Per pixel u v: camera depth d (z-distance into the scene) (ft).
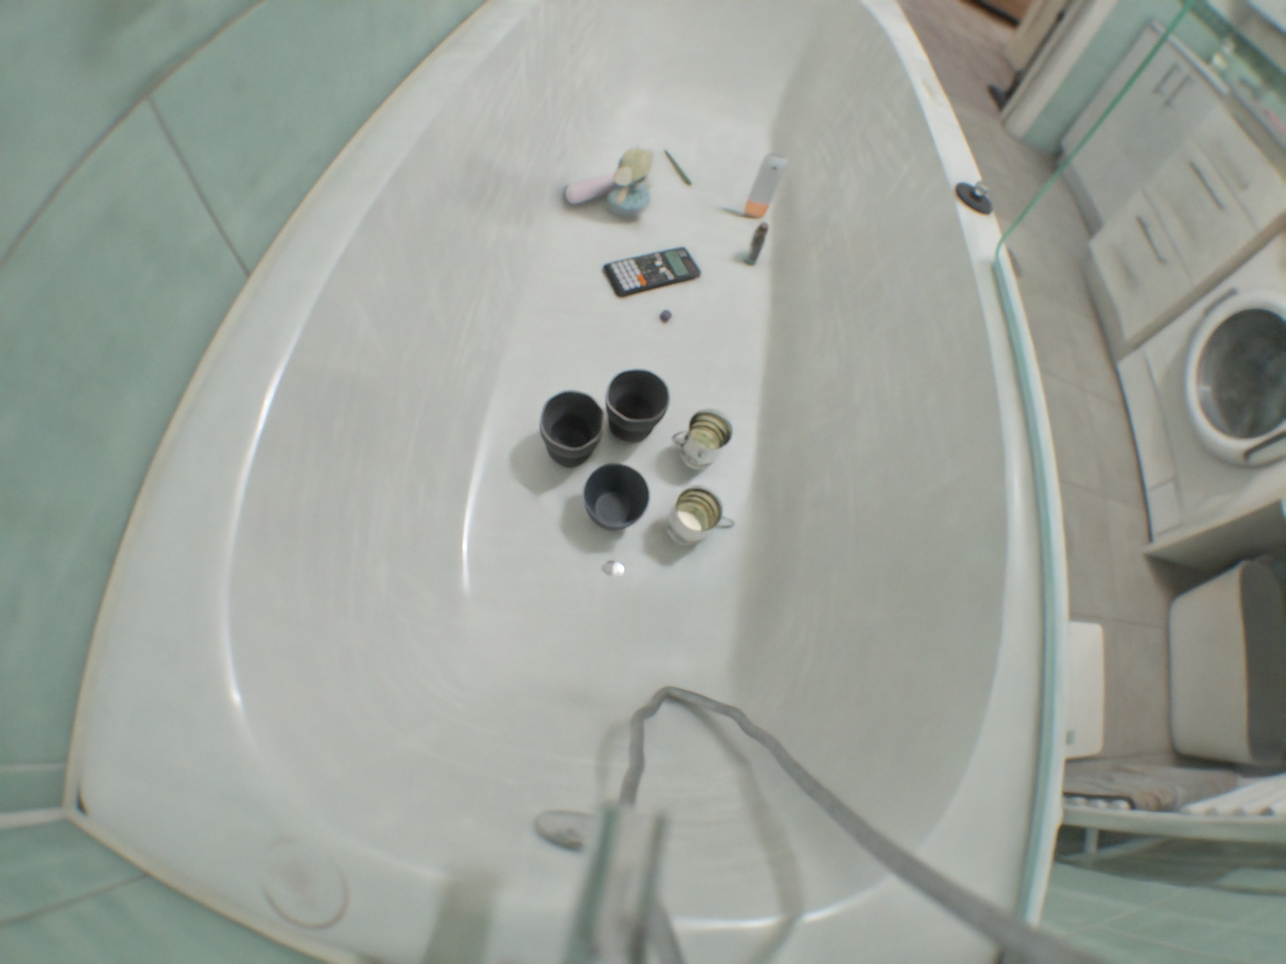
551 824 1.086
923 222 1.985
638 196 3.143
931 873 0.638
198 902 0.655
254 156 1.033
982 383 1.485
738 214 3.462
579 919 0.456
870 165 2.612
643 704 2.152
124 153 0.645
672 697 2.201
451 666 2.007
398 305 1.701
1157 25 3.235
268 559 1.105
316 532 1.354
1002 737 1.014
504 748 1.633
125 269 0.759
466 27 1.811
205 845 0.722
